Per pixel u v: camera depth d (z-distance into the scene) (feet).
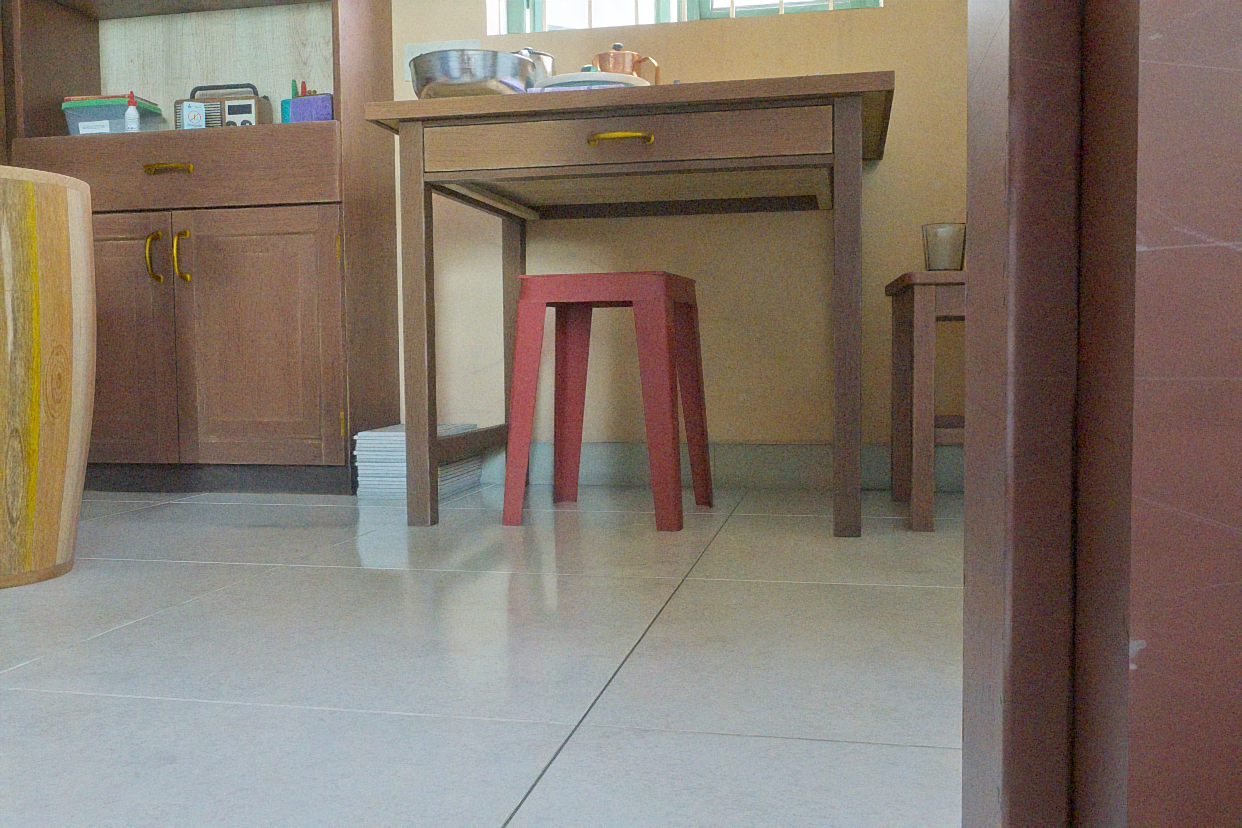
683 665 3.573
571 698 3.244
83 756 2.814
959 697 3.217
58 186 4.905
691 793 2.540
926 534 6.038
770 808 2.452
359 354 7.975
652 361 6.258
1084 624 0.607
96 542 6.050
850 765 2.701
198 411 7.980
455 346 8.618
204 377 7.981
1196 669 0.503
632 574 5.037
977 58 0.776
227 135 7.805
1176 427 0.499
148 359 8.062
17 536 4.862
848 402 5.928
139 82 8.990
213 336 7.928
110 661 3.687
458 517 6.835
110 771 2.710
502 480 8.565
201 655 3.750
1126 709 0.514
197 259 7.927
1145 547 0.505
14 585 4.891
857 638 3.884
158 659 3.706
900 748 2.812
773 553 5.521
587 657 3.678
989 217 0.707
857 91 5.735
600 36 8.239
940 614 4.222
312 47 8.658
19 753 2.840
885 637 3.894
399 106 6.259
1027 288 0.623
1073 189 0.616
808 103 5.895
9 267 4.702
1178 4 0.489
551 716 3.086
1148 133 0.495
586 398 8.422
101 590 4.808
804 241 8.013
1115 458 0.536
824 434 8.063
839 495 5.966
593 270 8.353
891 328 7.920
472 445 7.311
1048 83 0.615
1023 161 0.620
